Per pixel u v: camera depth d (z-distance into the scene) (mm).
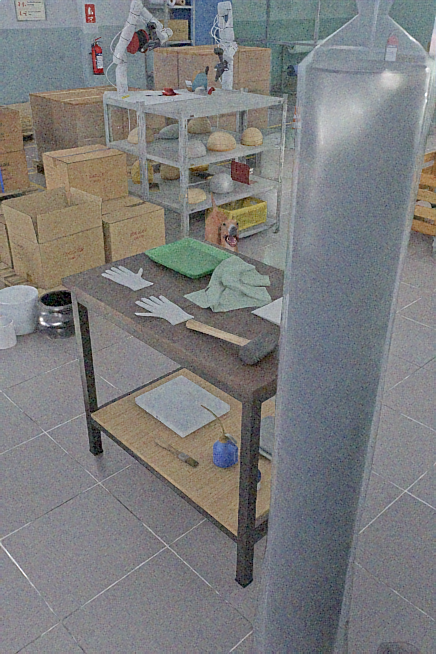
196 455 2196
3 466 2458
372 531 2172
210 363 1665
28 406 2814
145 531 2166
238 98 4385
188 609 1894
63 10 8408
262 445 2173
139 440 2267
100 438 2501
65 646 1785
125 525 2190
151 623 1851
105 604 1908
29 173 6395
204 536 2148
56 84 8723
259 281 2114
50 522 2200
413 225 4532
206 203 4224
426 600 1926
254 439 1677
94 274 2183
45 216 3412
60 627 1838
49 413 2768
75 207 3537
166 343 1781
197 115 3870
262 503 1991
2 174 5288
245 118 4738
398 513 2247
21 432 2648
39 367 3105
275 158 6216
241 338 1718
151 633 1822
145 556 2070
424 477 2416
